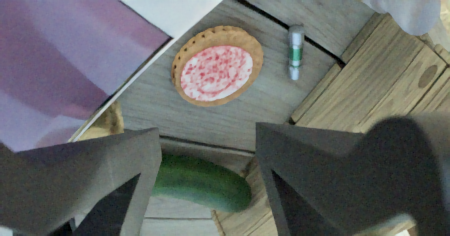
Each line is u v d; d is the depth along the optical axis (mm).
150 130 86
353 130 286
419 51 241
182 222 436
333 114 305
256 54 252
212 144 334
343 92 300
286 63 290
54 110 61
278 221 70
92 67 59
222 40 230
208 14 225
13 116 56
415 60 242
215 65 243
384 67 267
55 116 63
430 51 230
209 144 341
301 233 61
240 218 373
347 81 298
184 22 62
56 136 68
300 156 53
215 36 226
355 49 296
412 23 182
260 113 327
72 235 61
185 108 283
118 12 52
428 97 228
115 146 64
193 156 336
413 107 240
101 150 57
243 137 345
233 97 277
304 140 54
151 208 380
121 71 64
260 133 87
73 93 61
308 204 67
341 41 296
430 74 228
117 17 53
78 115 67
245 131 338
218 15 228
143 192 78
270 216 339
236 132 334
